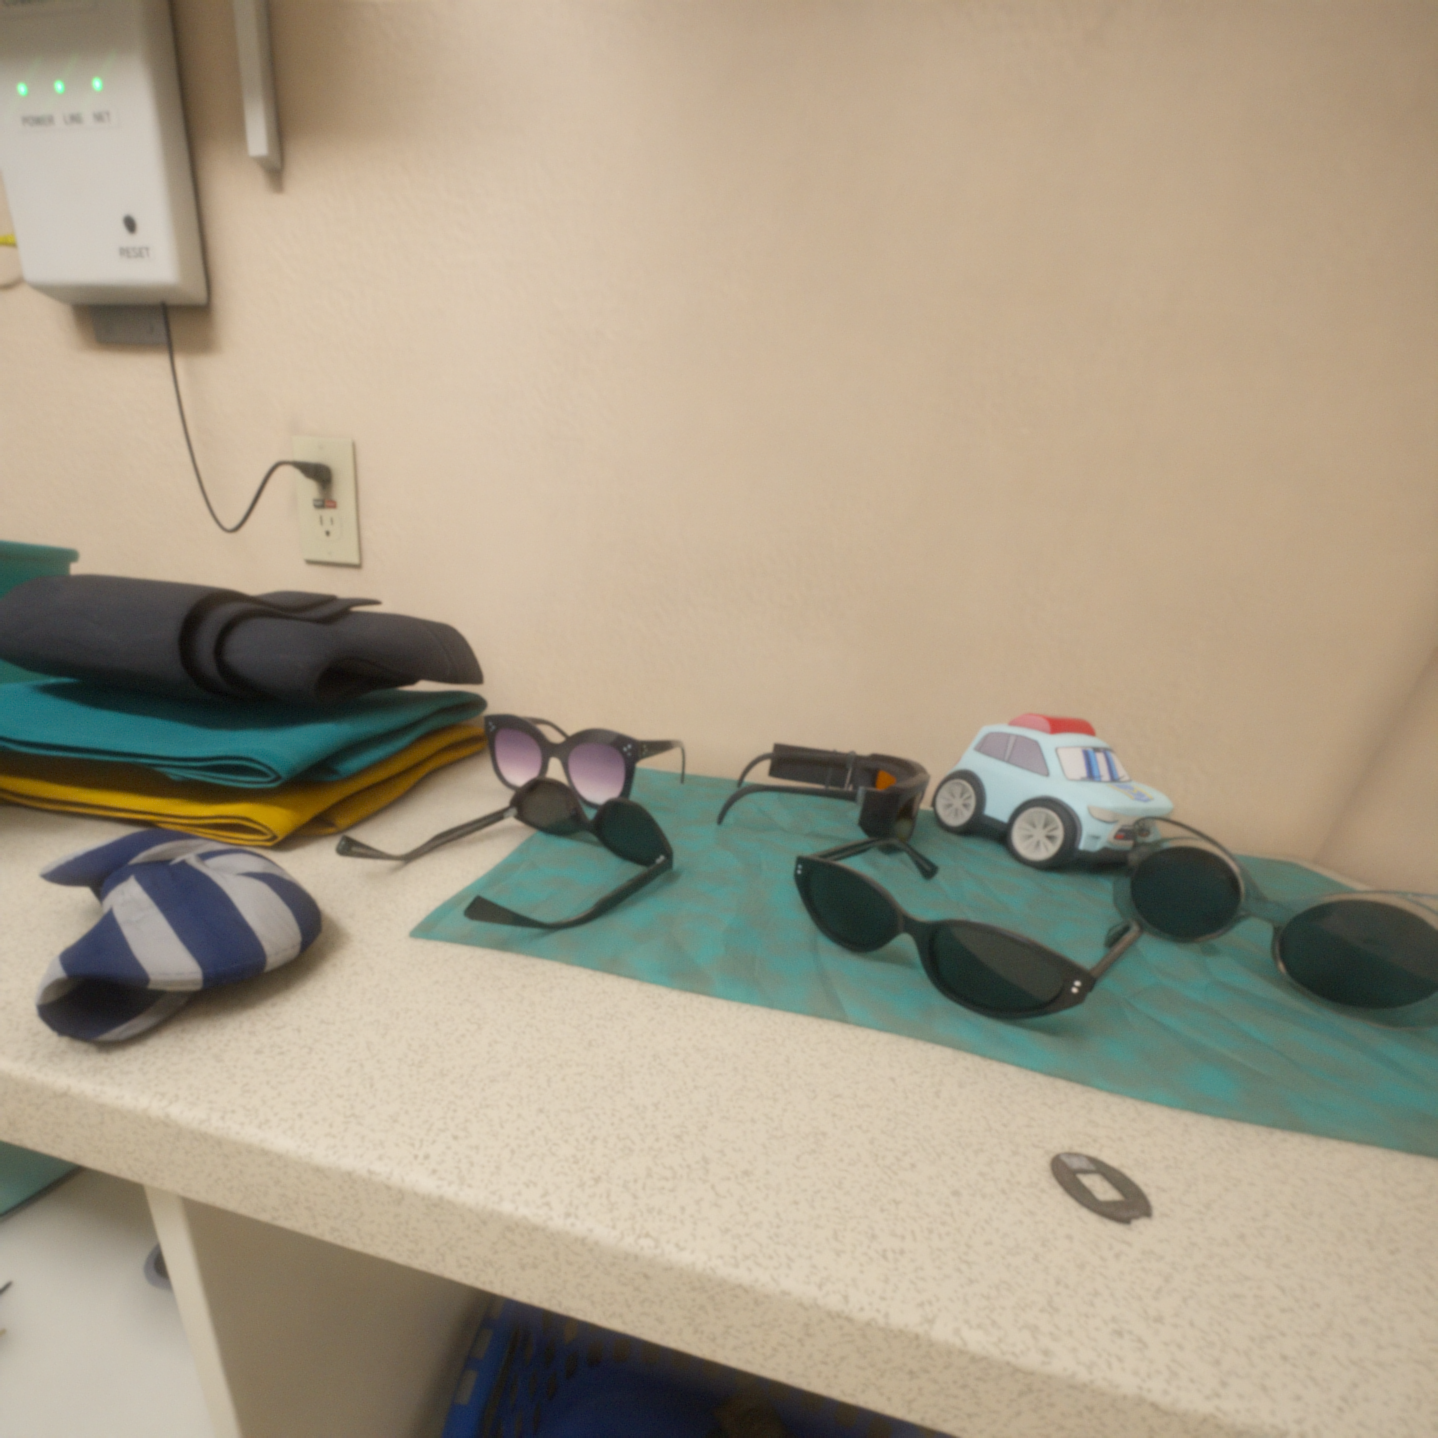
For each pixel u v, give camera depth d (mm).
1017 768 474
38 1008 186
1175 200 436
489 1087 202
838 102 457
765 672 610
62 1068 192
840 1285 151
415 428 602
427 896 326
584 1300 167
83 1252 653
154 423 659
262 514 668
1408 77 395
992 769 490
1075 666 549
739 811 525
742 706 626
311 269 574
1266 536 489
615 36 471
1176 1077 235
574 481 587
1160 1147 204
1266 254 436
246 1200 187
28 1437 511
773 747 588
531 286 540
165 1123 182
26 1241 658
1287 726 530
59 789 387
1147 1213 177
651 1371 888
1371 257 425
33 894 290
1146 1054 248
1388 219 417
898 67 444
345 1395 425
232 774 359
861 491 539
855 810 562
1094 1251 166
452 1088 200
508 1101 197
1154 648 532
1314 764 535
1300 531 484
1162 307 457
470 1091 199
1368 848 514
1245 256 438
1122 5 411
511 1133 185
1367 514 472
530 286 540
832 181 473
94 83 521
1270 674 520
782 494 553
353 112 524
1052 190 448
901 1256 159
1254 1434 132
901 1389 152
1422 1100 237
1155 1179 191
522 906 320
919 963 304
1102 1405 139
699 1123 195
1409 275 424
